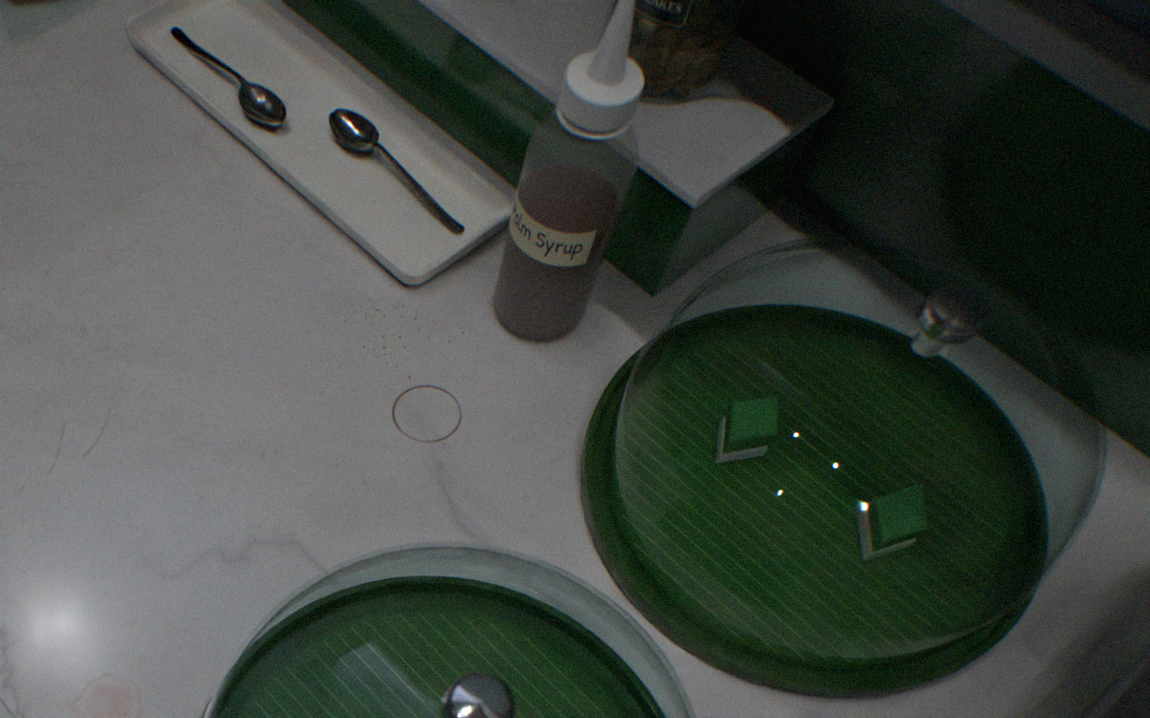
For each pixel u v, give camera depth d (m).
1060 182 0.555
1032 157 0.558
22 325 0.655
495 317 0.654
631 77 0.503
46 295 0.664
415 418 0.625
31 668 0.566
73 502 0.605
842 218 0.667
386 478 0.610
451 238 0.674
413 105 0.722
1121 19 0.507
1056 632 0.568
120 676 0.563
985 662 0.562
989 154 0.574
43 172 0.705
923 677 0.542
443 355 0.643
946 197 0.607
